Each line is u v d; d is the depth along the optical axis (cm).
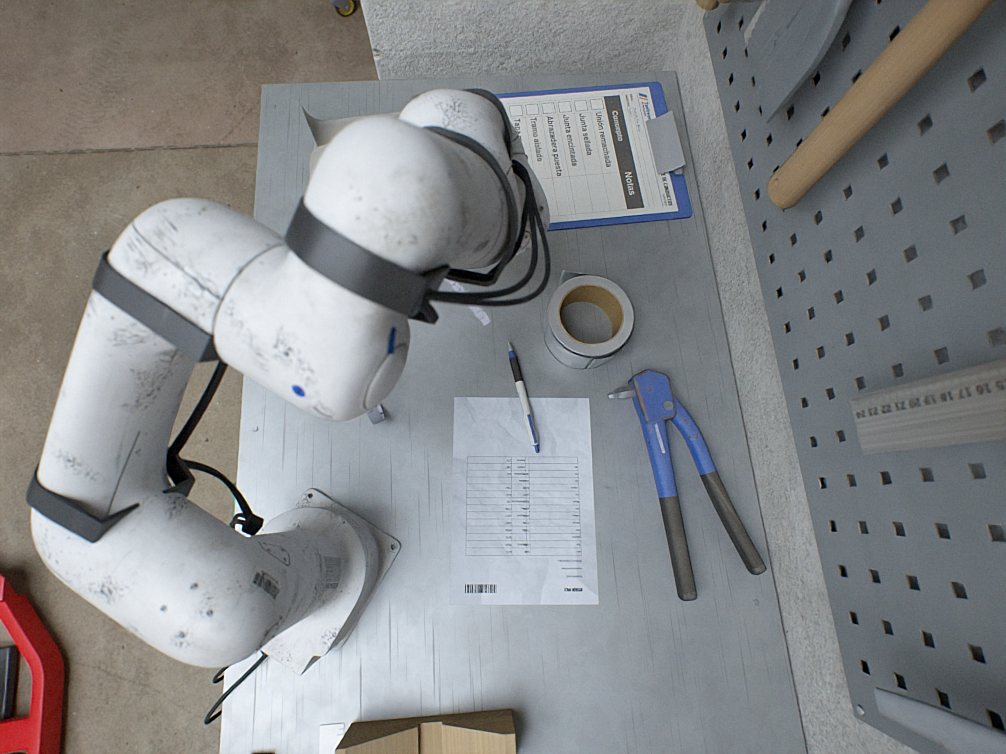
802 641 54.8
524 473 61.2
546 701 55.0
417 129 24.3
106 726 130.6
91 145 175.1
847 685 45.3
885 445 33.2
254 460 60.8
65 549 31.5
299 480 60.4
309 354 25.4
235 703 54.2
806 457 49.2
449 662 55.7
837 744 50.1
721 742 54.4
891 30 36.8
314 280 24.3
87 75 182.6
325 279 24.1
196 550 32.5
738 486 61.5
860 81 32.8
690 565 56.8
